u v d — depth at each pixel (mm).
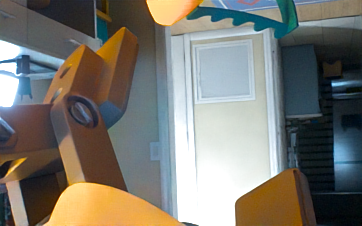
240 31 4965
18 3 2129
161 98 3334
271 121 4824
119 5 3478
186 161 5060
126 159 3395
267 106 4841
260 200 194
